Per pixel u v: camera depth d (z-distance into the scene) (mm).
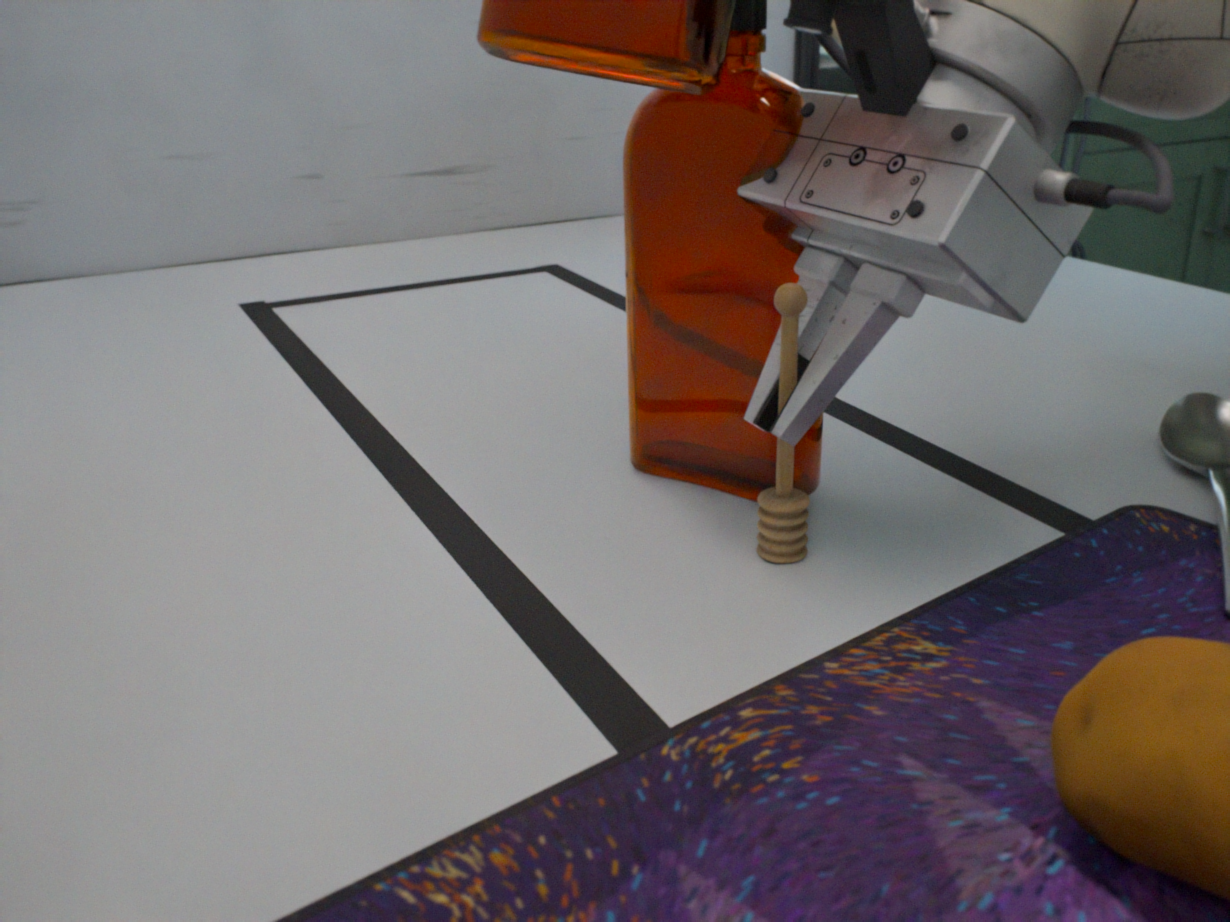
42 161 918
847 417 598
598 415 610
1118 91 405
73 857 302
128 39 915
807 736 339
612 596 427
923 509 491
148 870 297
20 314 842
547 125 1101
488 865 292
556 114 1102
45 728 357
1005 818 304
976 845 295
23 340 776
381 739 347
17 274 940
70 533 489
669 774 324
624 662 384
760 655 386
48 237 939
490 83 1059
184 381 683
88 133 924
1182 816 256
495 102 1067
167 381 684
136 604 430
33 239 936
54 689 377
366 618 416
